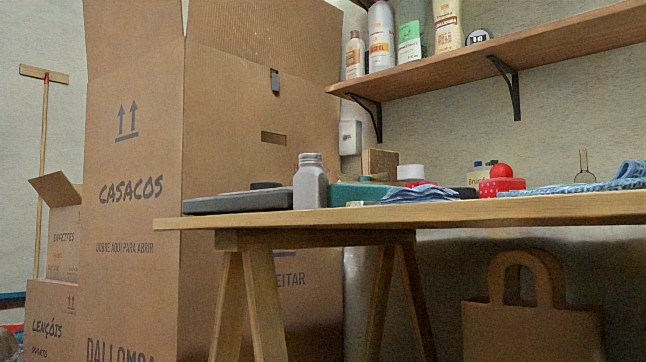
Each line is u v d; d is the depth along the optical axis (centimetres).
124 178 131.8
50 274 199.2
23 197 268.8
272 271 90.7
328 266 150.6
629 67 109.0
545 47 109.1
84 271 143.8
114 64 140.9
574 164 114.9
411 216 59.0
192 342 112.2
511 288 103.7
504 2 129.4
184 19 236.2
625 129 108.5
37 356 187.8
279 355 86.1
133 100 131.8
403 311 142.5
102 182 140.5
